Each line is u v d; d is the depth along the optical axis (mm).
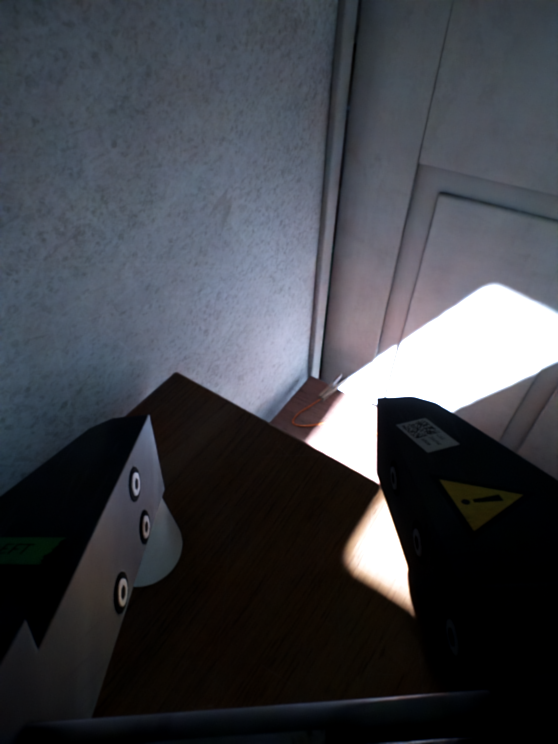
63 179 359
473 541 85
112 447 122
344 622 373
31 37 301
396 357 915
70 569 85
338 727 64
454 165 643
